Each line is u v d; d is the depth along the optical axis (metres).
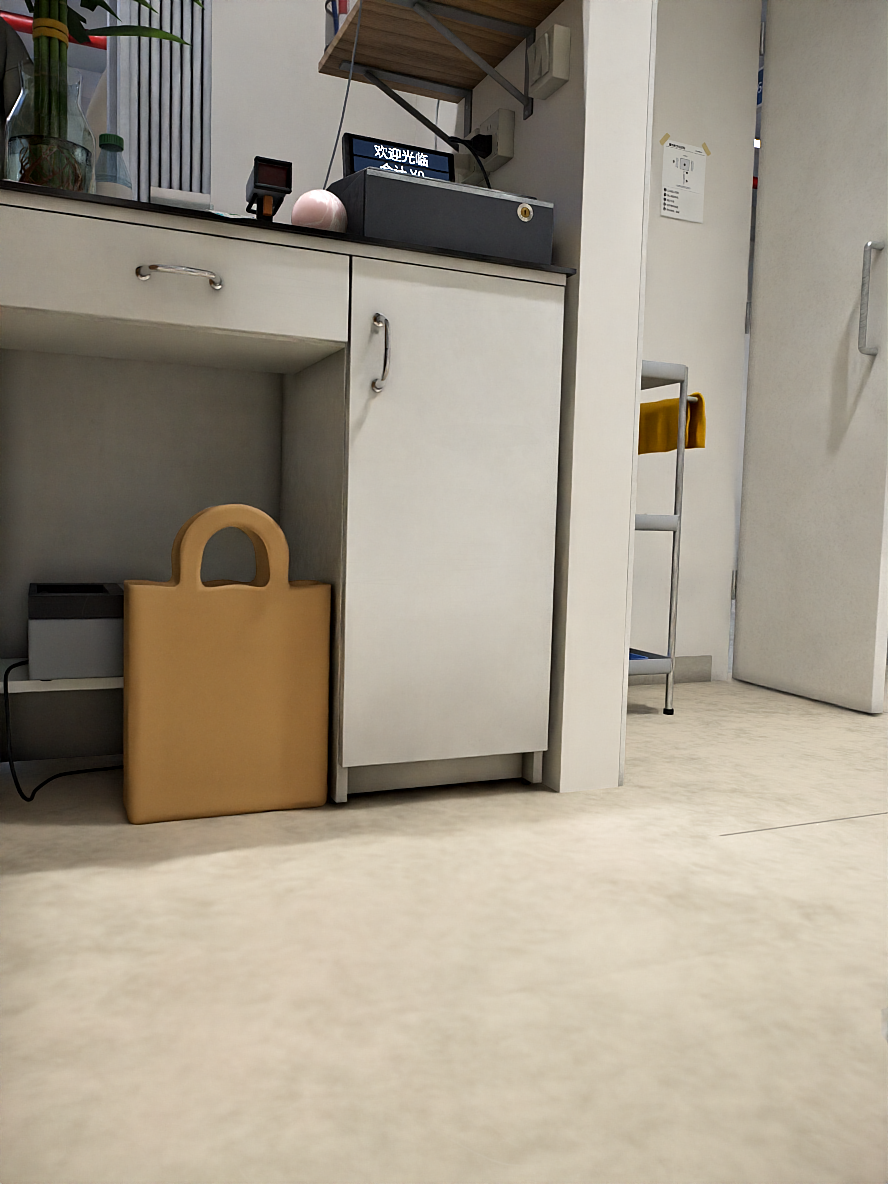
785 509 2.637
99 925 1.050
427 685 1.510
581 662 1.612
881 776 1.785
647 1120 0.733
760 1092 0.774
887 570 2.333
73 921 1.058
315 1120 0.722
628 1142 0.706
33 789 1.551
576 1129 0.720
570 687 1.607
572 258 1.570
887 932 1.090
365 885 1.185
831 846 1.381
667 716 2.292
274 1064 0.794
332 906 1.119
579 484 1.582
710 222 2.701
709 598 2.810
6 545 1.639
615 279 1.577
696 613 2.795
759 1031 0.867
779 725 2.224
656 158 2.612
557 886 1.200
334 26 1.810
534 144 1.689
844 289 2.432
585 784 1.636
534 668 1.587
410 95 2.212
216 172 2.051
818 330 2.518
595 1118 0.734
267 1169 0.666
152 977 0.936
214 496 1.774
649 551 2.710
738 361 2.782
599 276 1.564
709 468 2.771
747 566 2.787
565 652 1.597
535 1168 0.675
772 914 1.132
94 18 4.799
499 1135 0.710
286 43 2.088
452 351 1.481
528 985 0.941
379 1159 0.680
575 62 1.559
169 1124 0.712
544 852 1.322
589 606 1.609
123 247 1.276
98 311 1.270
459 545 1.513
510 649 1.566
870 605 2.354
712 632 2.825
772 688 2.737
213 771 1.426
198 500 1.763
